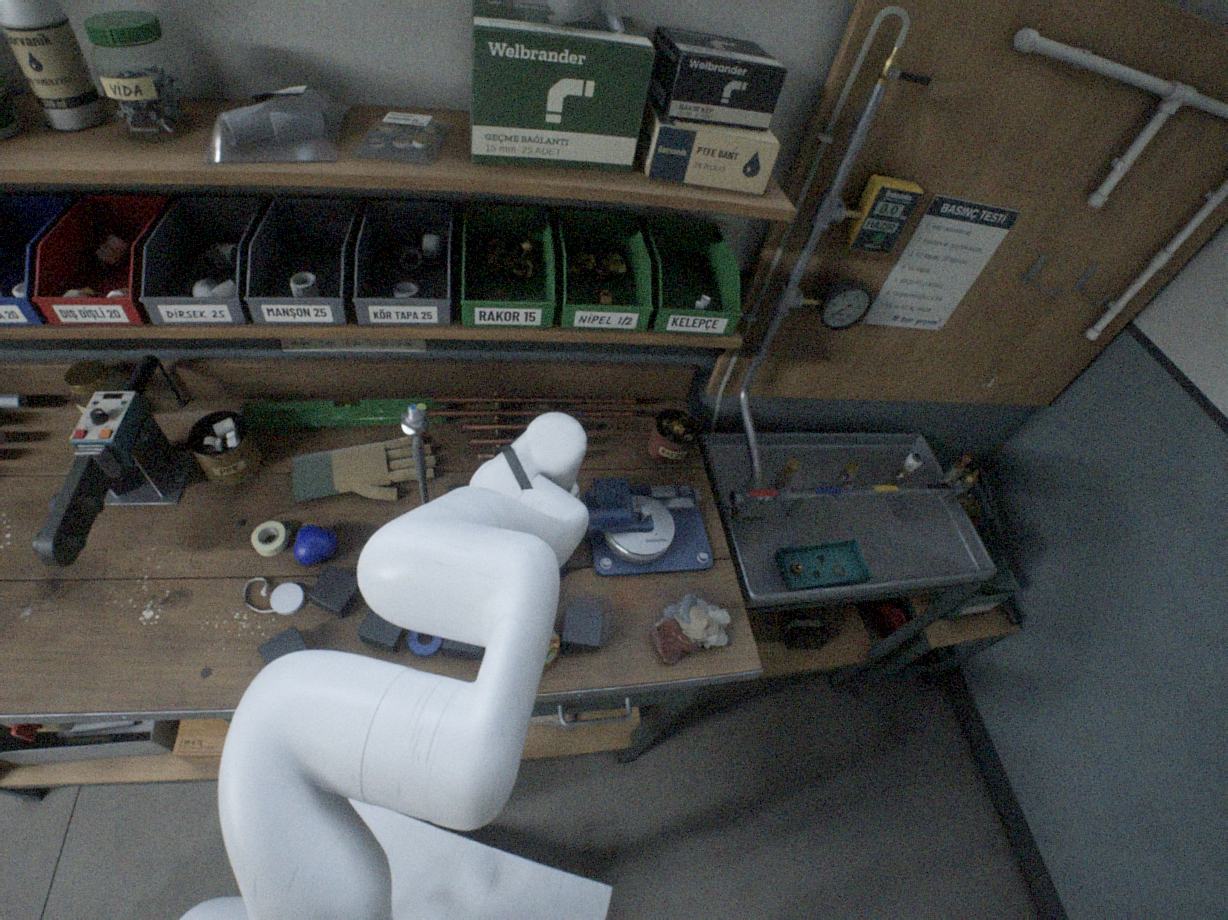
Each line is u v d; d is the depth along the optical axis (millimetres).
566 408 1202
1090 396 1403
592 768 1580
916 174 890
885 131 826
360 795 309
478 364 1112
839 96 776
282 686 321
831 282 1051
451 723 313
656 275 855
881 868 1511
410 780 301
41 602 766
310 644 815
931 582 1209
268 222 768
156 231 705
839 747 1723
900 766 1709
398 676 341
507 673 335
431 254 855
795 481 1367
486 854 689
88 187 739
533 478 655
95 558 825
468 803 299
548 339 841
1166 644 1203
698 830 1516
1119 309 1172
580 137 659
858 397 1334
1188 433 1165
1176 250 1089
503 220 886
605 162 690
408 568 378
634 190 678
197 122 636
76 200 732
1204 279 1120
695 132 664
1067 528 1471
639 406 1241
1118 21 718
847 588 1152
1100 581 1372
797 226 946
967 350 1256
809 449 1443
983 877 1525
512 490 638
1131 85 796
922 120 816
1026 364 1327
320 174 598
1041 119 831
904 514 1361
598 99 627
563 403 1160
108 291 733
